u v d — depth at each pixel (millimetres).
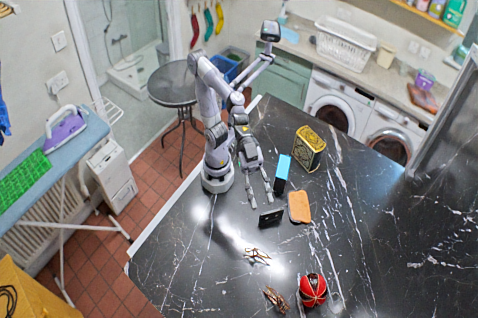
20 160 956
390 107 1652
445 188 700
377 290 732
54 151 1019
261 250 818
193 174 1008
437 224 677
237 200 942
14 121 1013
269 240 844
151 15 3317
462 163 631
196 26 2204
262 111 1311
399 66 1918
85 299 1353
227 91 686
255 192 973
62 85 1234
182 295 696
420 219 823
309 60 1829
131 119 2554
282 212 869
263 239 845
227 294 713
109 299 1389
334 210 942
